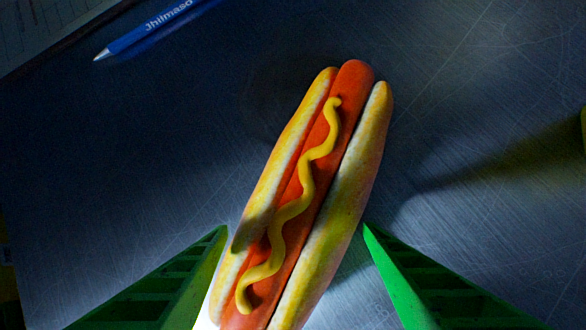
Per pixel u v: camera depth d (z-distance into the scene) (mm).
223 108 189
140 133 198
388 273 94
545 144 142
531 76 153
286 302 105
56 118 220
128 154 195
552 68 152
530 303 125
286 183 124
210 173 178
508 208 138
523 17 163
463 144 150
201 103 194
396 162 155
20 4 267
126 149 197
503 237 135
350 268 145
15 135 224
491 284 130
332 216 111
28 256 189
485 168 145
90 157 201
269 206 118
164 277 86
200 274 91
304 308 108
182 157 185
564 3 161
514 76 155
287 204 111
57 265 182
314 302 113
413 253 95
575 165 137
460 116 155
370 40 180
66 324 169
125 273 170
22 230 196
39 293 179
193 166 182
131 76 215
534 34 159
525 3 165
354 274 144
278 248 105
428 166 151
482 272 132
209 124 188
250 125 181
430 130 156
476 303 73
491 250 134
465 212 141
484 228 137
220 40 207
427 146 154
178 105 198
